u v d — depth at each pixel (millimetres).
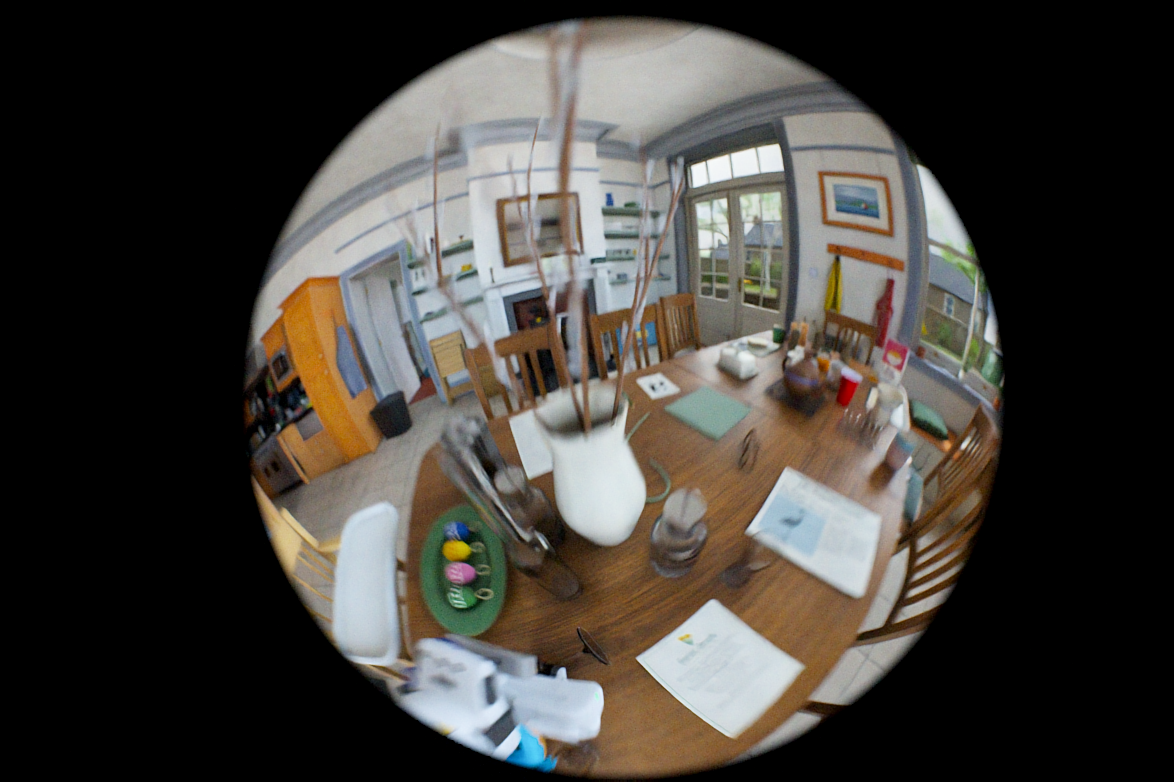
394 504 1133
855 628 106
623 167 2294
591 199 2082
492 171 1399
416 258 1504
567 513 293
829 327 1522
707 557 320
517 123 1079
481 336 191
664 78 625
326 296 886
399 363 2550
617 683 150
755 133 1040
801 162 915
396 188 1020
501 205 81
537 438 637
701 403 713
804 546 280
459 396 2648
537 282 2260
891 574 400
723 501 414
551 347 998
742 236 2087
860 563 198
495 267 1974
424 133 578
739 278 2392
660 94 875
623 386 859
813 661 100
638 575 309
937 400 641
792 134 759
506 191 1608
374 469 1430
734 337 2826
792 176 1078
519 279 2027
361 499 1078
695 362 997
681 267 2934
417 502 417
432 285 162
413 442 1830
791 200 1248
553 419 300
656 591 281
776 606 211
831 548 253
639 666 174
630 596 278
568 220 93
